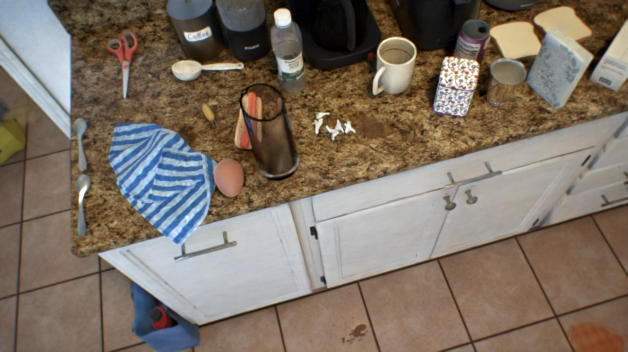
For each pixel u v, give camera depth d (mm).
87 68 1150
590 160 1343
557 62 937
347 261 1486
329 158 985
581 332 1653
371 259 1532
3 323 1785
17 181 2094
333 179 961
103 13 1184
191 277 1260
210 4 1041
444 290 1752
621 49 983
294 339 1697
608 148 1265
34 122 2252
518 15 1155
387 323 1706
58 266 1885
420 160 976
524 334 1661
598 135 1166
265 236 1166
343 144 1000
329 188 971
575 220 1857
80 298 1816
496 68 995
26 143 2196
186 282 1281
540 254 1798
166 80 1116
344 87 1076
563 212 1631
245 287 1439
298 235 1241
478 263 1795
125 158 993
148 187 960
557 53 925
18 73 1276
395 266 1640
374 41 1085
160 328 1573
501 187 1306
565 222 1858
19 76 1288
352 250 1414
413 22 1061
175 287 1290
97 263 1882
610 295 1709
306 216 1157
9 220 2000
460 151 987
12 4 1121
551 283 1743
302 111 1049
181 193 960
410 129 1009
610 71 1001
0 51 1206
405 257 1611
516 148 1104
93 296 1817
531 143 1103
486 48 1004
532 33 1107
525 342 1648
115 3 1169
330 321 1721
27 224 1986
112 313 1780
